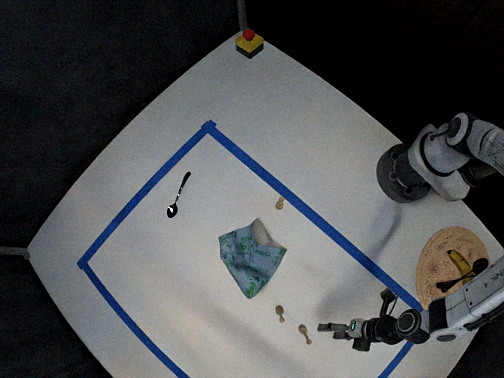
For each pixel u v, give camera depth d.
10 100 0.348
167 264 0.613
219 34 0.767
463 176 0.475
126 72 0.590
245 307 0.590
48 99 0.428
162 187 0.661
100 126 0.622
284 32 1.321
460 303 0.247
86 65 0.471
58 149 0.562
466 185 0.475
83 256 0.610
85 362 0.504
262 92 0.732
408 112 1.117
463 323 0.233
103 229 0.631
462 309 0.238
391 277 0.606
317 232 0.635
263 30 1.436
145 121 0.709
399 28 0.800
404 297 0.592
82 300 0.580
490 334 0.522
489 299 0.207
